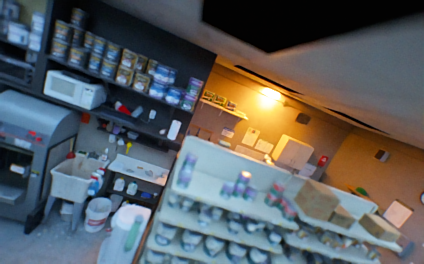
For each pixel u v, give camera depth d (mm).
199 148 1847
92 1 2209
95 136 2684
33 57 2067
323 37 707
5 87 2213
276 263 1803
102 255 1952
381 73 808
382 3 422
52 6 1851
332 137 4574
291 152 4269
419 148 3176
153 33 2356
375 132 3946
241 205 1644
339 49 753
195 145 1835
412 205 2996
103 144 2728
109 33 2319
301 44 872
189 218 1662
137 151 2799
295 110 4299
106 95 2506
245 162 1931
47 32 1908
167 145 2807
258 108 4219
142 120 2608
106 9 2243
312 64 1111
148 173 2700
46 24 1886
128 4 1729
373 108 1609
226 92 4059
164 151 2681
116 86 2491
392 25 479
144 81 2159
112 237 1855
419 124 1457
